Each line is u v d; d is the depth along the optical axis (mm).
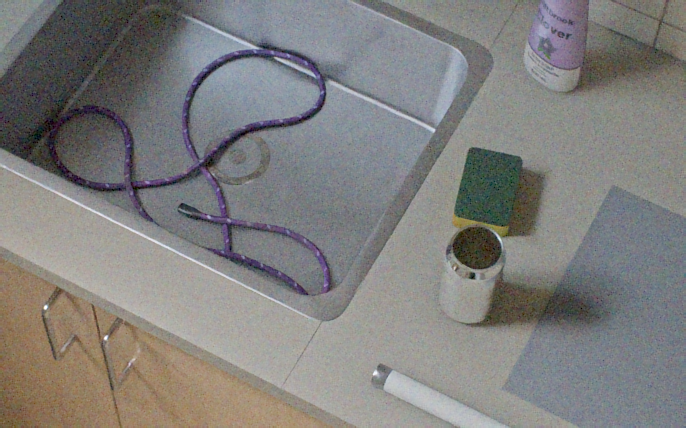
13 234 1938
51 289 2032
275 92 2250
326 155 2202
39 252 1927
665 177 1995
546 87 2056
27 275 2035
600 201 1976
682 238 1951
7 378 2396
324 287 2090
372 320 1892
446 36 2090
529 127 2026
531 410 1841
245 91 2250
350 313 1896
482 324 1892
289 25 2216
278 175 2185
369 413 1835
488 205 1933
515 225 1958
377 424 1829
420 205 1969
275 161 2196
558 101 2046
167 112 2231
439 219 1960
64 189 1968
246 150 2203
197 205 2160
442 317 1896
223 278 1915
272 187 2176
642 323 1895
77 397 2307
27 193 1966
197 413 2120
